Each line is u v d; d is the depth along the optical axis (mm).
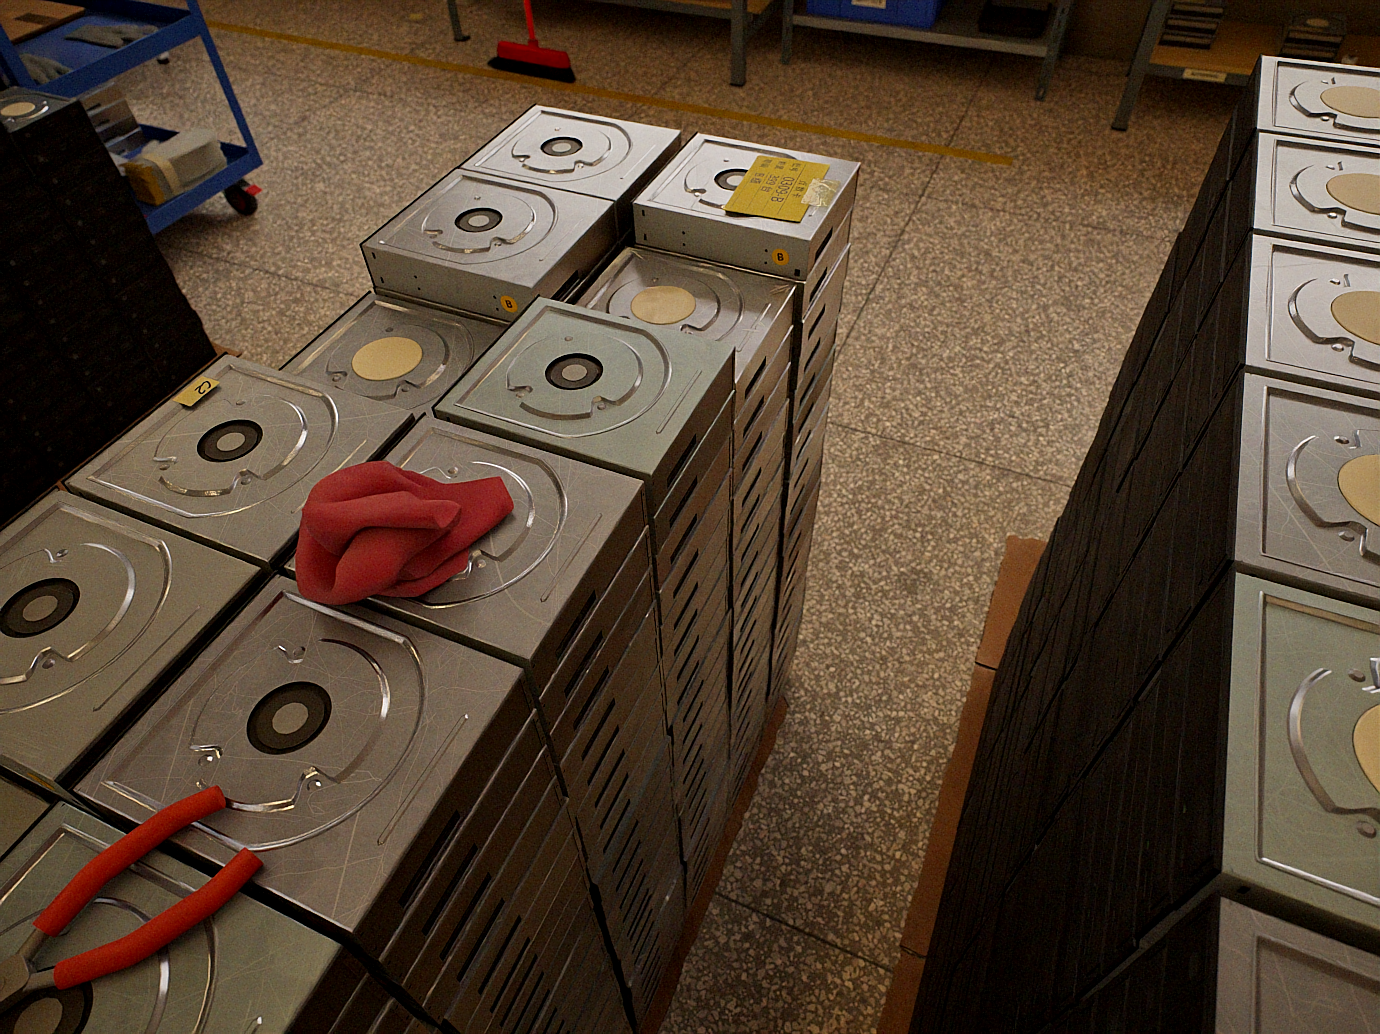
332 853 410
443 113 2944
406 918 431
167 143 2353
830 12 2984
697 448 642
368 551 476
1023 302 2166
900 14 2902
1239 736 346
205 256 2398
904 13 2895
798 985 1176
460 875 478
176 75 3193
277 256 2390
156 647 487
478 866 496
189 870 406
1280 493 432
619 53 3236
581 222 772
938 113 2850
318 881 401
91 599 511
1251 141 674
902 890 1253
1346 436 456
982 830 979
